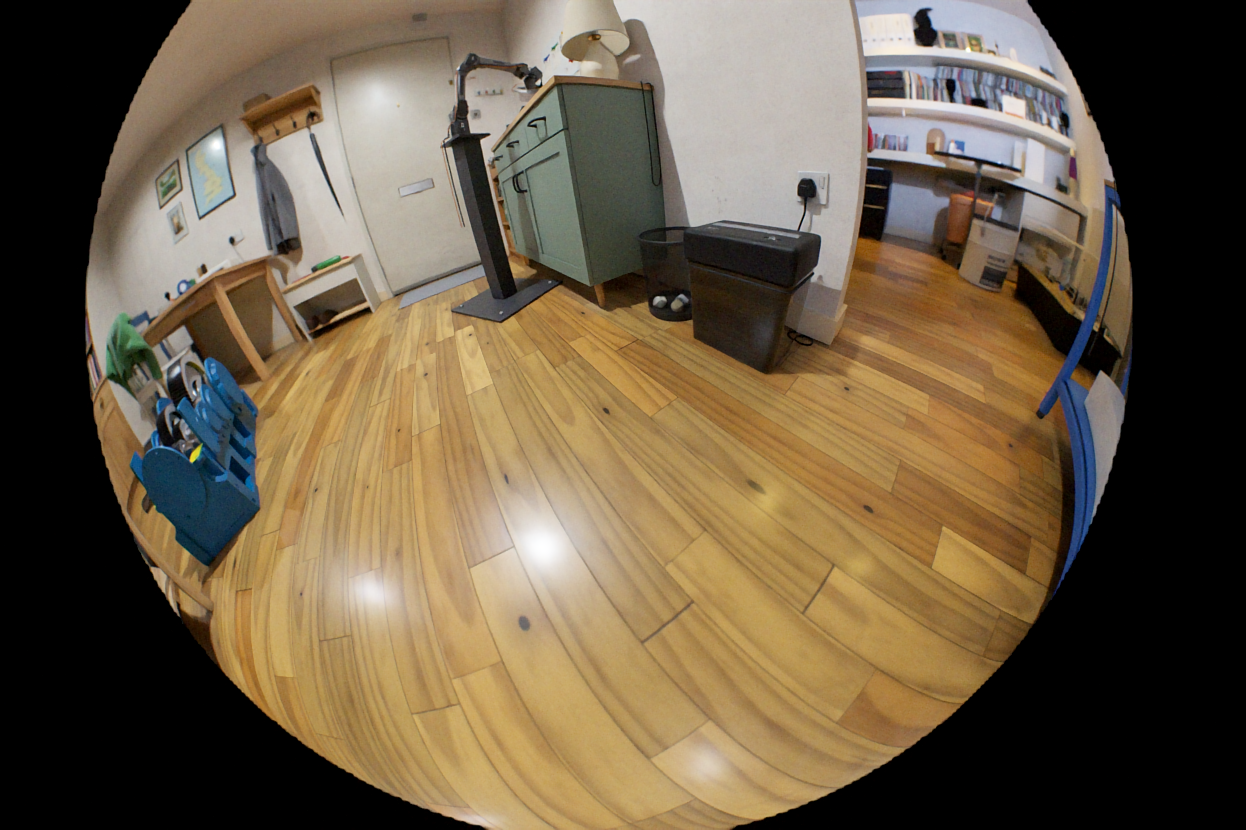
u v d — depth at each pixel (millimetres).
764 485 378
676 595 257
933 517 200
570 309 1116
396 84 1258
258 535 220
